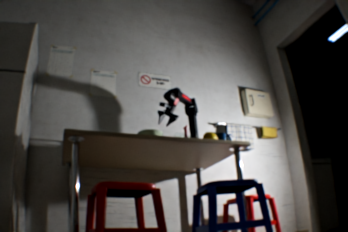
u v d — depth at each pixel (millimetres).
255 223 1304
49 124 2126
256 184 1394
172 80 2664
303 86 5734
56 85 2258
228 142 1752
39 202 1894
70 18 2534
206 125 2614
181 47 2850
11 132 1392
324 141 5583
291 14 2847
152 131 1693
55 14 2494
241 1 3486
